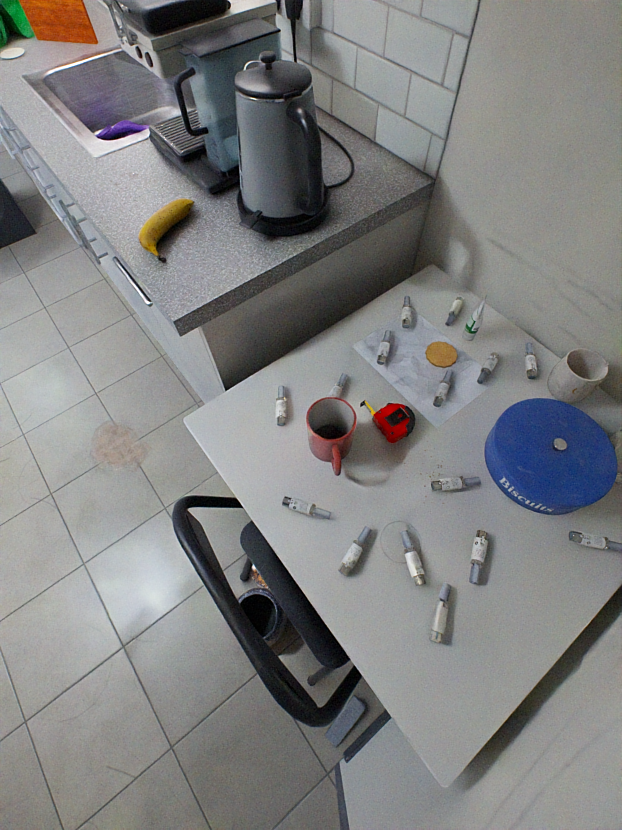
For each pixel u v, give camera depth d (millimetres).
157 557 1349
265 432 744
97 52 1180
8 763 1091
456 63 680
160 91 1314
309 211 696
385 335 828
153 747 1104
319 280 836
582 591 604
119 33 711
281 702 509
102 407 1637
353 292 947
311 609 856
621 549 618
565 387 720
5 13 1207
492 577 616
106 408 1634
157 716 1138
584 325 761
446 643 575
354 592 610
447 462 709
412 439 732
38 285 1985
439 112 753
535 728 530
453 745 519
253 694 1160
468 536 647
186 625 1249
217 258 740
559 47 562
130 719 1135
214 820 1029
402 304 891
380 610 597
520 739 534
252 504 678
